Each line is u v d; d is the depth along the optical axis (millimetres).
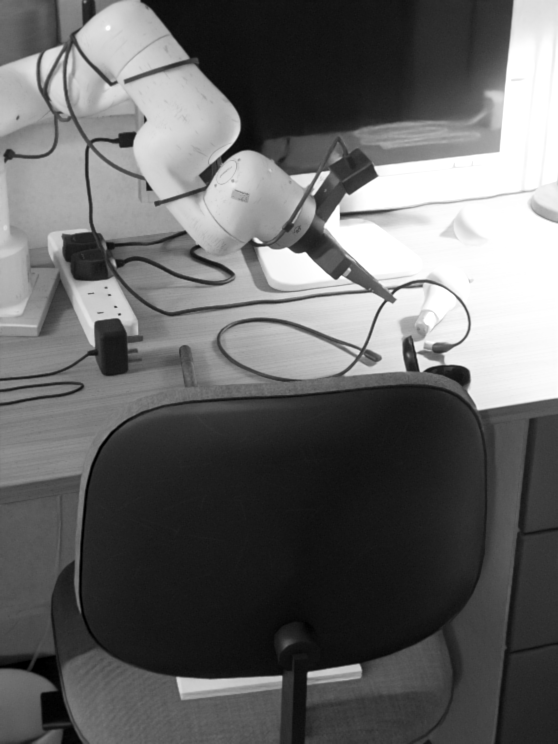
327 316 1968
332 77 2014
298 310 1983
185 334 1920
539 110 2325
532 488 1875
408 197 2325
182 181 1676
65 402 1766
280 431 1388
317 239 1714
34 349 1880
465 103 2094
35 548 2415
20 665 2483
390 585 1524
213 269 2090
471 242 2144
